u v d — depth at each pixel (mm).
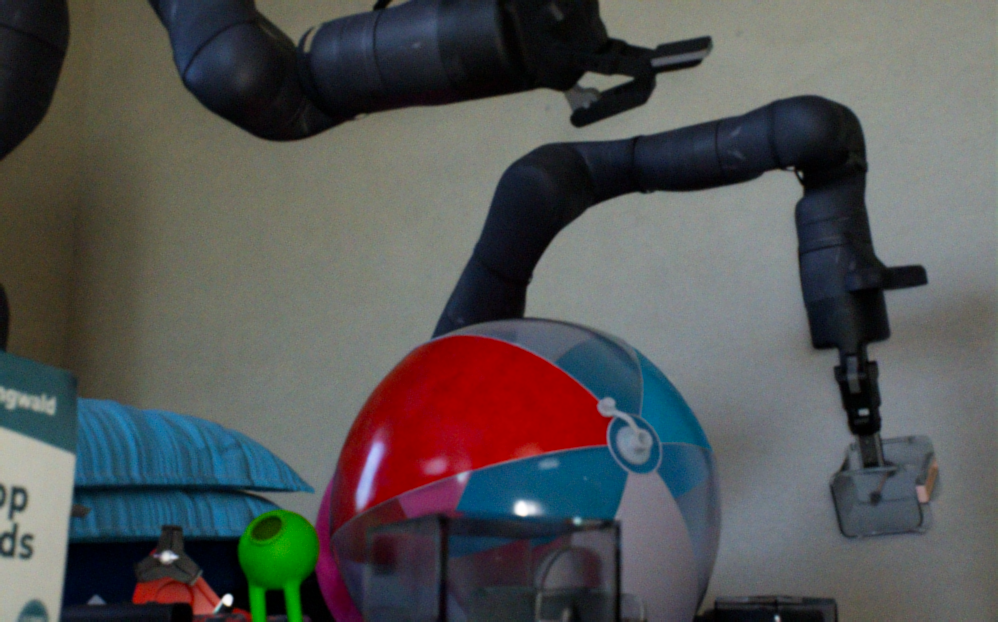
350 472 1103
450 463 1040
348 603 1451
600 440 1055
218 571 1916
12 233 3485
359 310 2637
